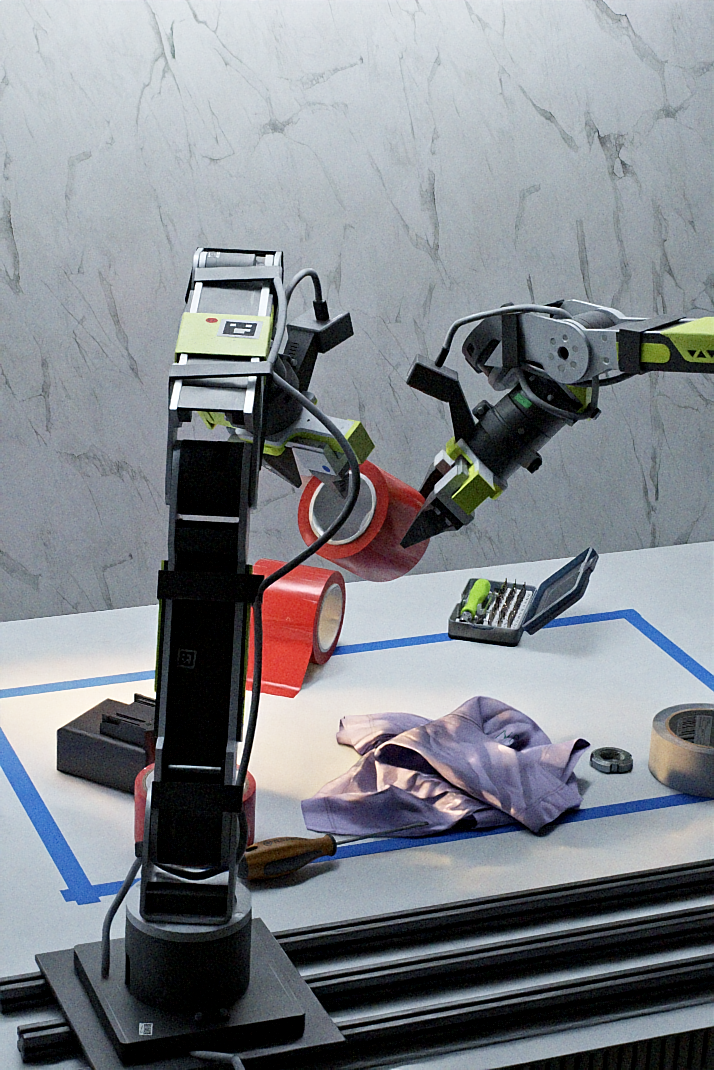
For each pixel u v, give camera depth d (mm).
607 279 2696
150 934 1806
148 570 2612
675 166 2677
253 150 2486
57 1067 1821
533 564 2782
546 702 2445
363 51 2493
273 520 2647
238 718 1838
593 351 2135
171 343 2528
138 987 1831
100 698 2408
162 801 1812
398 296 2607
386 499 2204
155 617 2597
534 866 2135
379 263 2585
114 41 2392
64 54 2378
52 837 2144
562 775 2254
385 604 2657
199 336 1914
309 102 2490
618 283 2703
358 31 2483
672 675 2518
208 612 1877
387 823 2177
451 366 2661
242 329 1928
